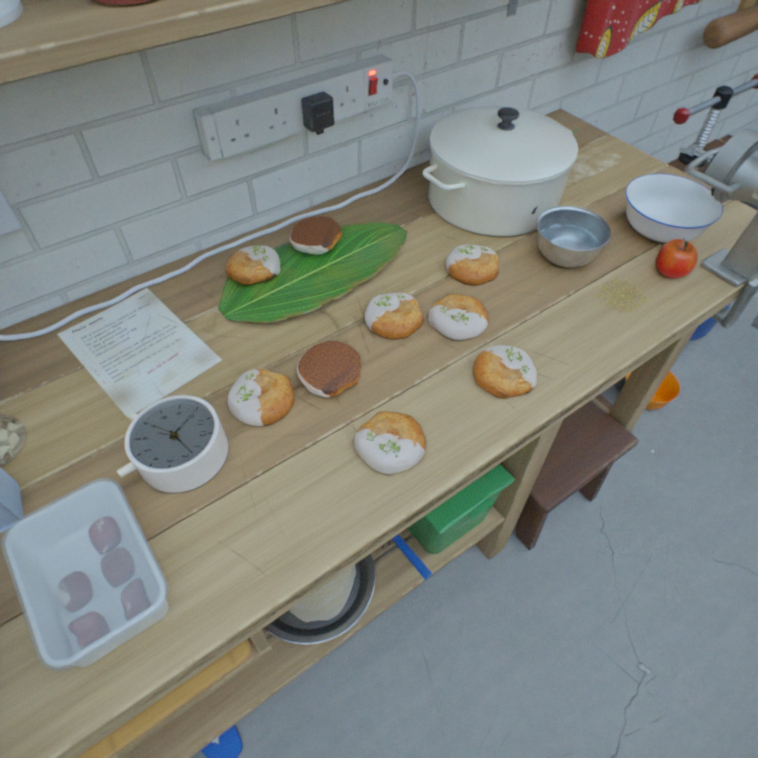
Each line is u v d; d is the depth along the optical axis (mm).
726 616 1458
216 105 826
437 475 707
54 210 797
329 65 905
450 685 1351
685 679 1365
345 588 1153
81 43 505
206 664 595
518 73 1169
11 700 547
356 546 648
